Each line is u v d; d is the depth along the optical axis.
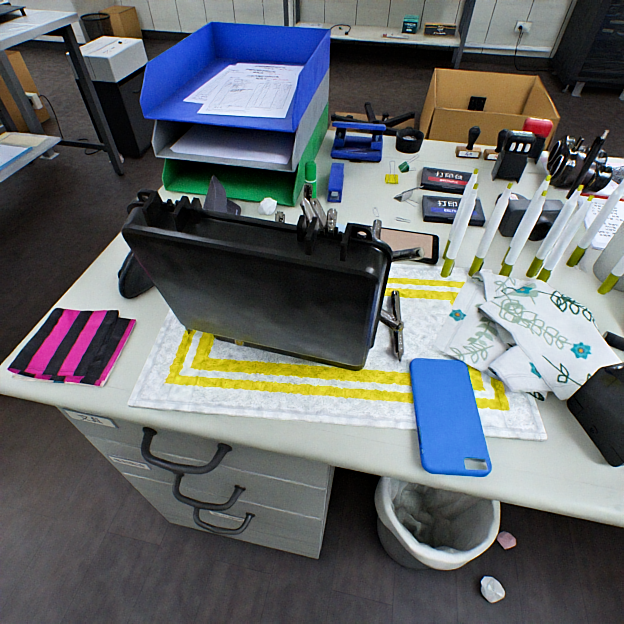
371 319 0.306
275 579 0.954
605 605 0.925
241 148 0.708
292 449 0.414
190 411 0.436
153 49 3.914
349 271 0.261
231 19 3.883
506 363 0.456
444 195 0.749
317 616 0.906
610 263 0.565
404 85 3.292
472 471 0.384
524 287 0.543
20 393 0.458
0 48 1.428
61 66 3.533
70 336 0.499
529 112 2.458
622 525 0.375
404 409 0.439
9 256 1.759
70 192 2.123
